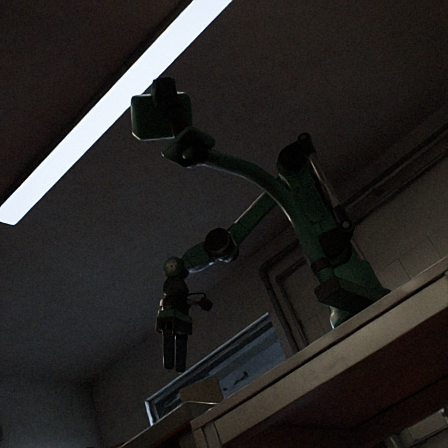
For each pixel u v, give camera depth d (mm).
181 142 916
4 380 4475
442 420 3235
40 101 2708
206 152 930
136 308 4344
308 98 3237
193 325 4476
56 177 2973
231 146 3337
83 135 2820
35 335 4196
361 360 811
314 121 3395
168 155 929
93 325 4338
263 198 1249
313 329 3847
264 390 886
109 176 3216
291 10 2758
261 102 3149
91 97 2766
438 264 779
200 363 4392
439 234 3485
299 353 865
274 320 4046
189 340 4466
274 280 4122
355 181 3912
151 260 3940
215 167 957
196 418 943
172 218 3668
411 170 3687
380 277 3648
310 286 3935
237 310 4257
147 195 3431
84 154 3038
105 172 3183
